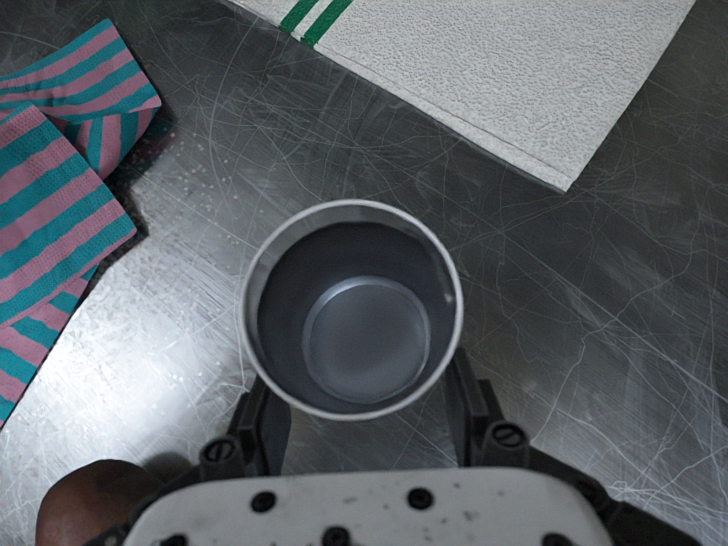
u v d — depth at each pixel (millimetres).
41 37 343
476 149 292
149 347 274
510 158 284
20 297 282
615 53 293
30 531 252
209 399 264
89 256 285
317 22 317
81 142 294
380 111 304
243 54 325
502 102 290
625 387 248
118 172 307
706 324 253
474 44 305
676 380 247
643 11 299
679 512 231
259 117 310
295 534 93
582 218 275
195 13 337
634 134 286
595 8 304
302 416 257
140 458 258
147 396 267
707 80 292
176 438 259
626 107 291
